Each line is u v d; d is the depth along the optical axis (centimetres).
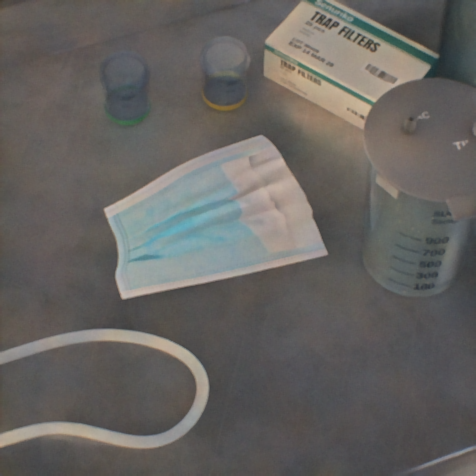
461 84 100.0
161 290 109.3
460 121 97.4
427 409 103.7
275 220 113.0
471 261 111.4
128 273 110.2
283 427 102.7
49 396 103.9
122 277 109.9
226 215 112.8
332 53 117.4
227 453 101.4
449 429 102.7
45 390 104.2
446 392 104.5
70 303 108.6
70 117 119.3
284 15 126.5
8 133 118.2
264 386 104.6
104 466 100.7
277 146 117.8
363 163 116.9
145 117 118.7
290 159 117.0
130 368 105.4
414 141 96.3
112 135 118.2
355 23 119.4
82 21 121.0
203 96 119.7
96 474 100.3
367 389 104.6
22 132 118.3
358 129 119.0
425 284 106.7
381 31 118.9
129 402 103.7
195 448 101.6
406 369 105.6
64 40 122.2
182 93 121.0
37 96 120.6
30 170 116.0
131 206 113.7
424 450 101.7
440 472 103.2
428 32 125.6
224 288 109.6
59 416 103.0
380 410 103.6
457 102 98.5
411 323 108.0
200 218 112.3
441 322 108.1
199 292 109.4
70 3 118.4
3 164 116.3
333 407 103.7
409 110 98.0
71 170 116.1
